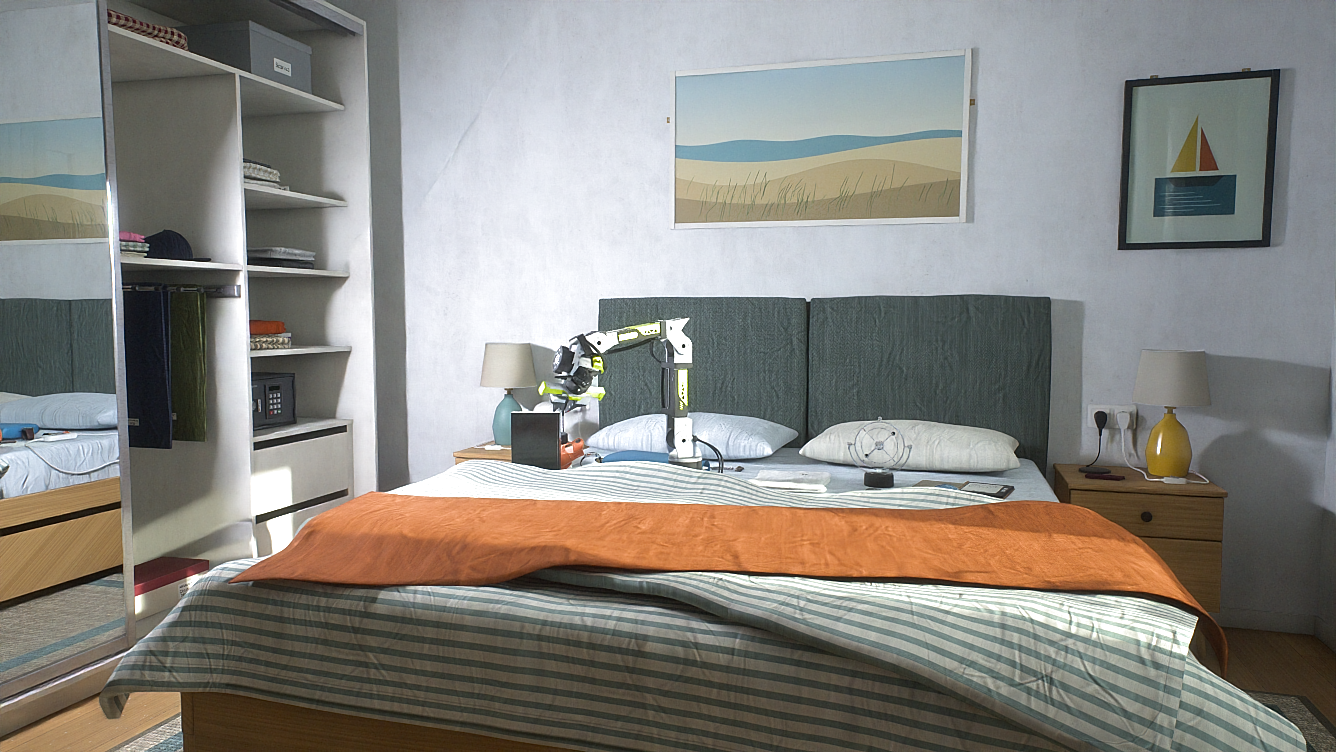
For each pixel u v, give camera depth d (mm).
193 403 3087
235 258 3106
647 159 3528
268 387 3395
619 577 1464
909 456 2784
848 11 3278
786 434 3196
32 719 2360
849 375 3289
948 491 1983
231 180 3088
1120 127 3057
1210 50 2969
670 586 1400
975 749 1211
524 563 1527
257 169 3312
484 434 3814
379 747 1526
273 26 3582
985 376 3155
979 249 3208
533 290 3704
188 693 1632
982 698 1172
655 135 3513
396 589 1523
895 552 1593
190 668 1572
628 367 3529
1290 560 3007
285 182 3710
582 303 3647
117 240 2537
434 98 3769
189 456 3220
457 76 3732
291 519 3364
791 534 1718
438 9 3735
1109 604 1337
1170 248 3019
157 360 2915
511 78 3666
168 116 3141
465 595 1482
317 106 3537
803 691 1283
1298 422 2973
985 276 3209
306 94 3394
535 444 2602
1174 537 2733
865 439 2852
